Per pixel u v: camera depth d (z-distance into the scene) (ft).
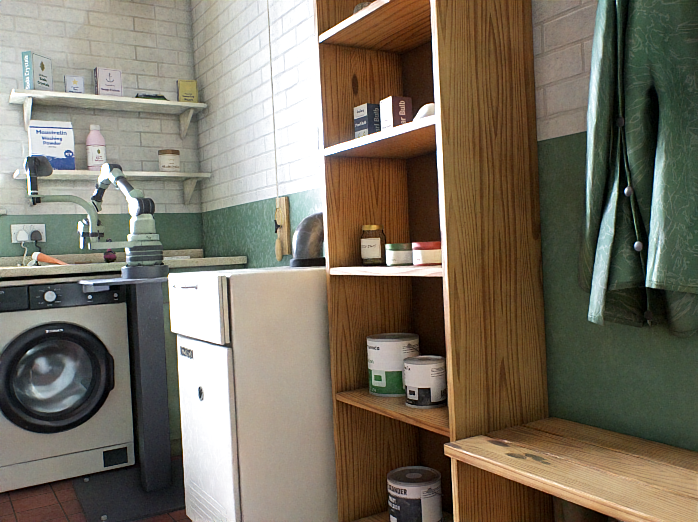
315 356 6.355
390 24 5.773
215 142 11.243
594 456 4.201
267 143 9.508
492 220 5.012
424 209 6.499
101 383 9.153
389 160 6.604
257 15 9.565
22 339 8.641
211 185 11.513
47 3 10.686
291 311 6.223
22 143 10.479
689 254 3.776
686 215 3.777
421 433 6.731
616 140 4.115
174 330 7.000
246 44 9.946
